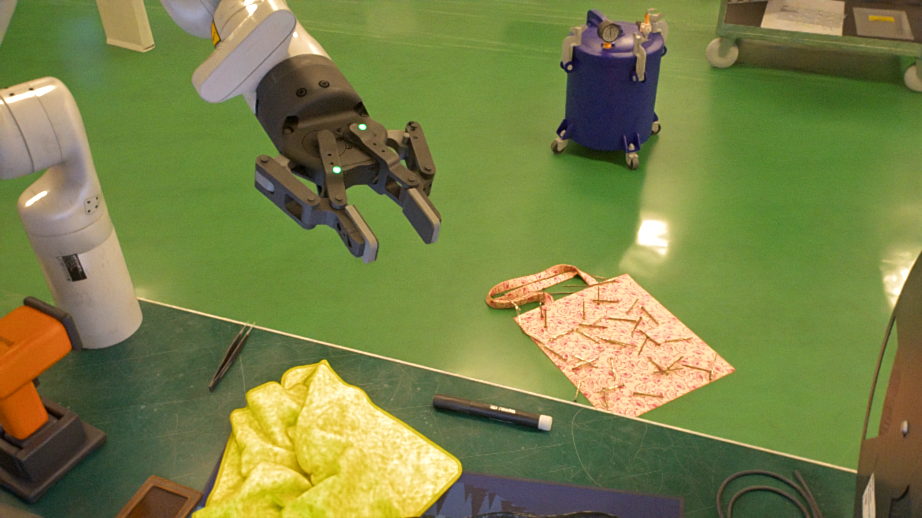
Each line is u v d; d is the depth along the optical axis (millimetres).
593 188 2706
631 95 2673
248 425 918
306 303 2277
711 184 2709
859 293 2254
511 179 2763
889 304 2215
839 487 850
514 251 2443
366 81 3392
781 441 1855
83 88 3404
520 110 3156
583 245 2459
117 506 853
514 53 3579
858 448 1834
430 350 2116
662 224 2535
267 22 593
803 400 1950
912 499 618
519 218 2579
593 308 2214
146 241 2529
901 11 3393
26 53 3708
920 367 668
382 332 2175
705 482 859
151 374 1004
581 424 925
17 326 830
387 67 3496
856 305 2215
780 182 2708
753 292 2268
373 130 631
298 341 1045
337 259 2433
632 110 2708
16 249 2512
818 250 2412
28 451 849
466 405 933
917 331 699
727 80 3319
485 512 835
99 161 2924
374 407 949
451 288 2313
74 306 1002
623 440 906
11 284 2376
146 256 2468
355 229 565
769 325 2161
